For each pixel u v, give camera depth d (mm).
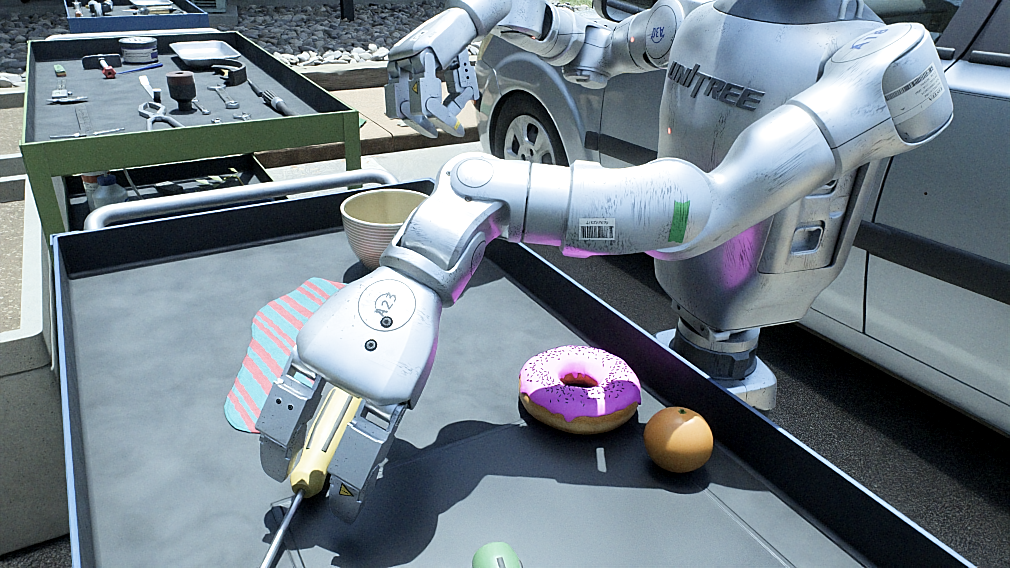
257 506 492
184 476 515
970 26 1387
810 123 472
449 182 495
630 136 2250
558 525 487
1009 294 1360
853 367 2144
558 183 487
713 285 654
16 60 4396
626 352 656
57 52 1722
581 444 564
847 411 1945
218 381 620
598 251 492
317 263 834
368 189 926
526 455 550
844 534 481
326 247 874
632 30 781
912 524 435
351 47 5252
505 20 766
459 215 472
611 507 504
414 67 713
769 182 479
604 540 477
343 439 433
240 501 496
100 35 1807
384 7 7697
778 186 479
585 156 2465
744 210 489
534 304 767
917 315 1557
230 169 2020
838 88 474
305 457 501
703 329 721
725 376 732
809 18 545
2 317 1378
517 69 2727
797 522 499
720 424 567
